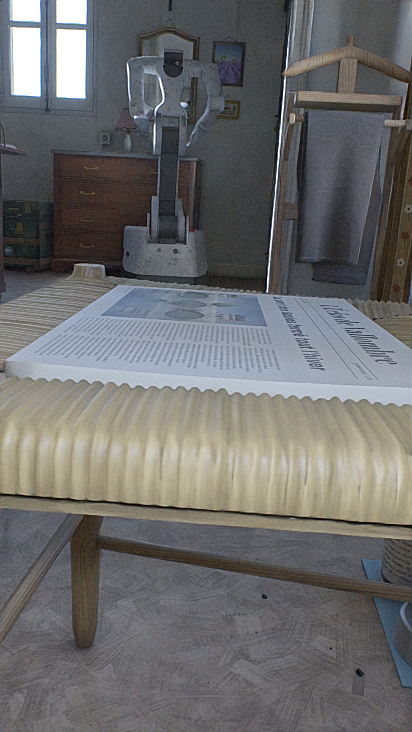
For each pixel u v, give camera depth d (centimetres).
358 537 100.9
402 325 46.9
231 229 475.2
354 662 72.5
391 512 20.7
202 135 401.3
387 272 214.8
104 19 445.1
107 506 22.1
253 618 79.2
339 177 193.6
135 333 34.4
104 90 457.1
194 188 422.7
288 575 64.7
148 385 26.7
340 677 70.0
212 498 20.8
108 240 435.8
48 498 22.4
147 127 404.6
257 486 20.7
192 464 20.7
